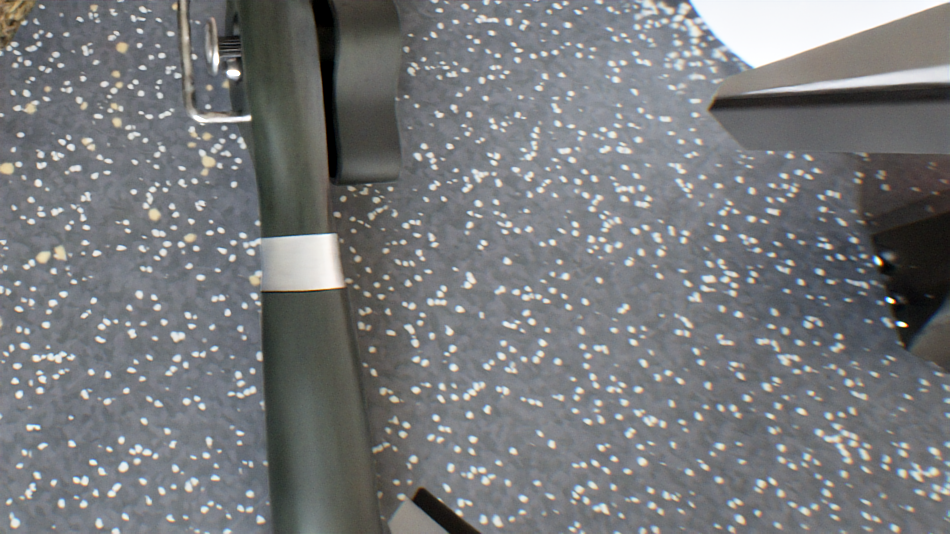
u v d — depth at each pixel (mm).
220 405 201
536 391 206
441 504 84
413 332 209
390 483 198
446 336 209
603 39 238
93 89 224
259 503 195
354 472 171
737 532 199
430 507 85
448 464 200
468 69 233
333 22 206
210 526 192
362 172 198
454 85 231
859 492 204
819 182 229
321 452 171
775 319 216
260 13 188
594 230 220
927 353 202
